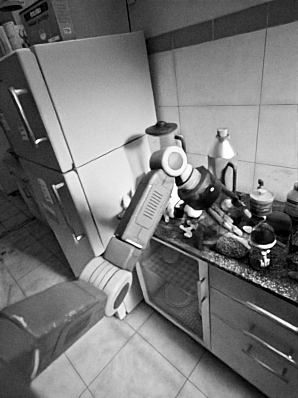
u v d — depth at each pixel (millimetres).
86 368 1363
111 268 466
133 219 490
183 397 1165
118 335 1495
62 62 847
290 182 970
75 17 1383
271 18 760
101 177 1112
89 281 443
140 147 1243
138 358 1356
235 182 932
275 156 962
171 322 1502
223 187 585
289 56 774
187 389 1189
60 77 856
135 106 1146
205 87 1029
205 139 1160
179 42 1012
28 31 983
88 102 962
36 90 810
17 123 1073
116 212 1243
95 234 1178
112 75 1009
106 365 1356
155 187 506
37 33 955
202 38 938
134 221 491
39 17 904
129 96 1104
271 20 762
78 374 1344
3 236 2756
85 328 379
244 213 631
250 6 785
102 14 1233
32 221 2934
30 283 2030
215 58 940
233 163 947
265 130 940
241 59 877
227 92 972
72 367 1382
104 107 1023
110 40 959
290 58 775
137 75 1104
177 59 1057
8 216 3170
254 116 943
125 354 1389
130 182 1259
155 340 1425
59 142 919
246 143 1022
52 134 891
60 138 918
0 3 992
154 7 1018
